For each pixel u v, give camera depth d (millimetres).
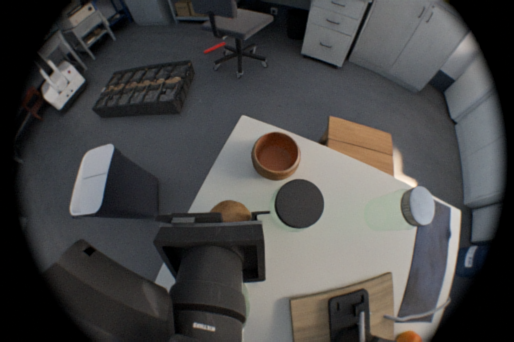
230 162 335
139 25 2075
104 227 935
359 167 330
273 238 281
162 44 1746
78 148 1187
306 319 215
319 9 1048
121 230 937
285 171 271
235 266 125
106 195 547
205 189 314
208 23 1074
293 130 1224
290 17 1466
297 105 1314
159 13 1771
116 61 1690
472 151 982
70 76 1241
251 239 131
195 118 1270
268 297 242
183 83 1269
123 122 1279
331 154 341
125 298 51
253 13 1131
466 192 970
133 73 1337
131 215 726
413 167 1110
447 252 243
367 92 1399
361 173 325
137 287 61
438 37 833
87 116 1336
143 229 950
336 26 1115
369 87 1428
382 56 1317
